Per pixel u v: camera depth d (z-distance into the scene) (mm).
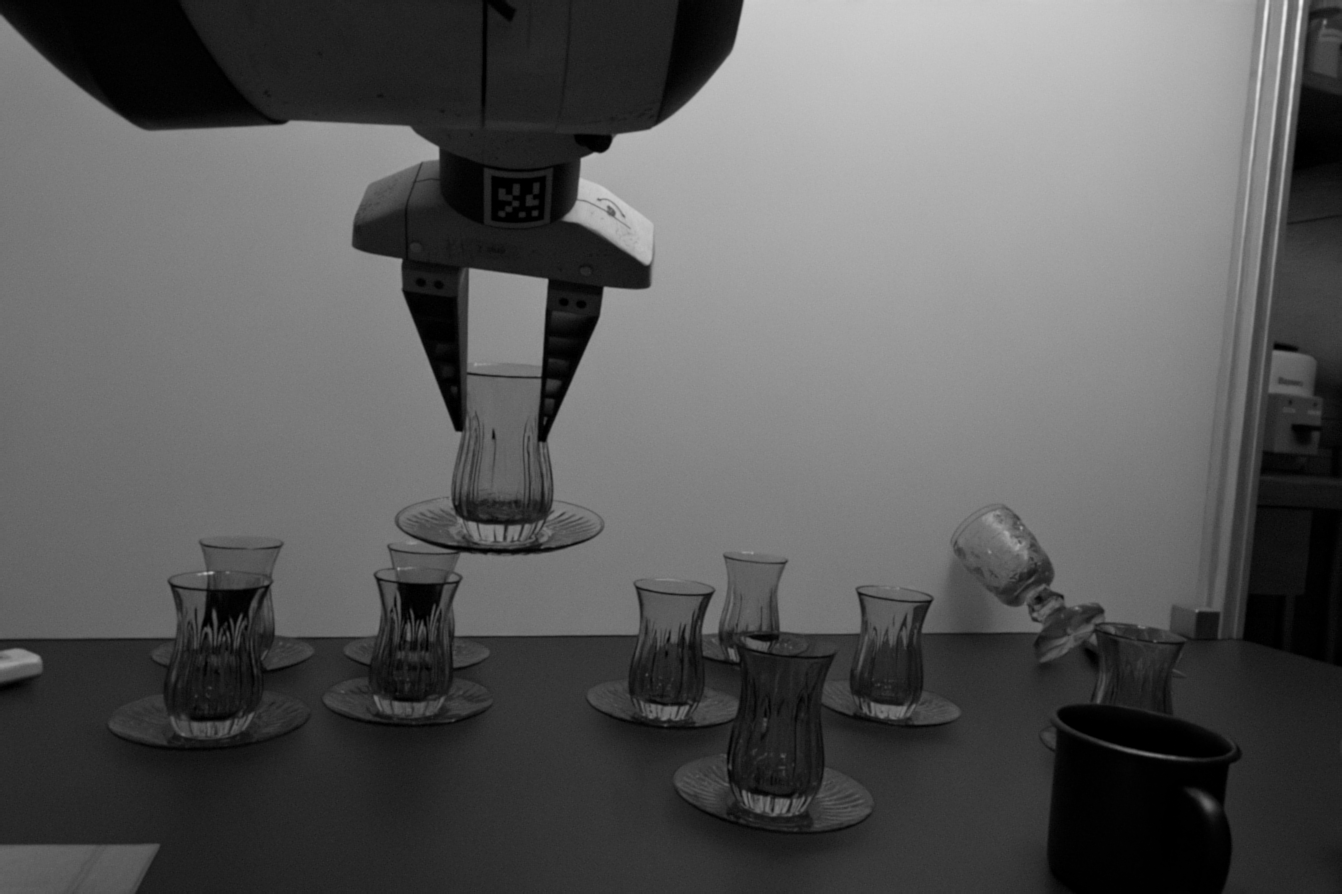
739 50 971
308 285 843
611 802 560
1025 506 1132
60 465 786
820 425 1030
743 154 979
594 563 951
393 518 881
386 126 857
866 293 1039
